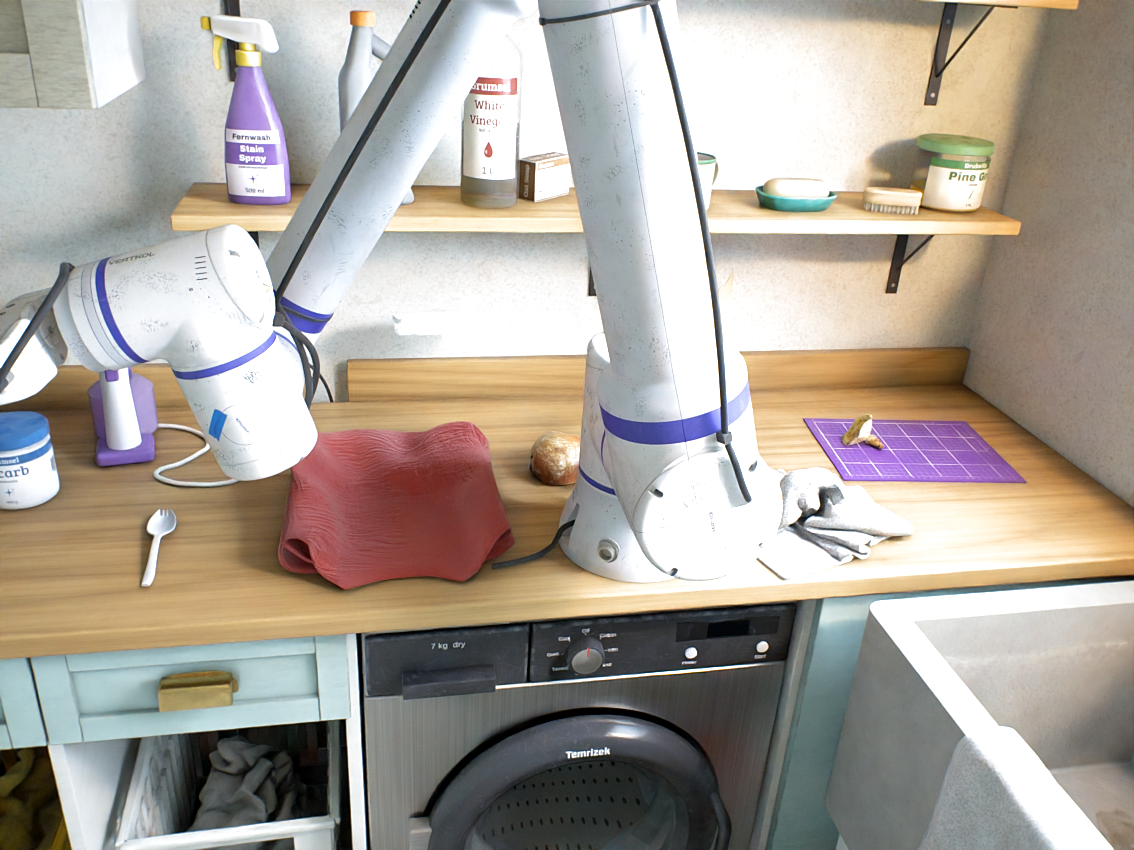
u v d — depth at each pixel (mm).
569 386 1738
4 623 1088
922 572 1288
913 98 1652
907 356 1848
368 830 1596
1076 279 1593
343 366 1664
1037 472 1570
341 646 1182
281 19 1414
